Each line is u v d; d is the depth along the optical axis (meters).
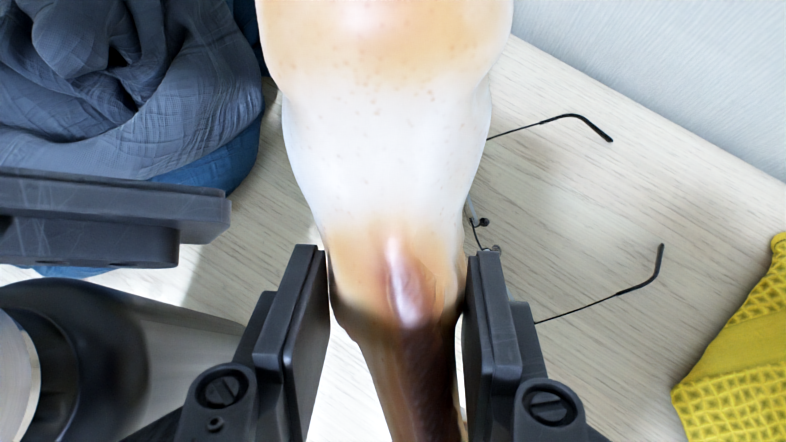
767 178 0.392
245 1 0.397
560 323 0.357
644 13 0.346
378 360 0.122
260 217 0.372
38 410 0.131
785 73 0.326
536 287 0.364
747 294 0.367
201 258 0.363
